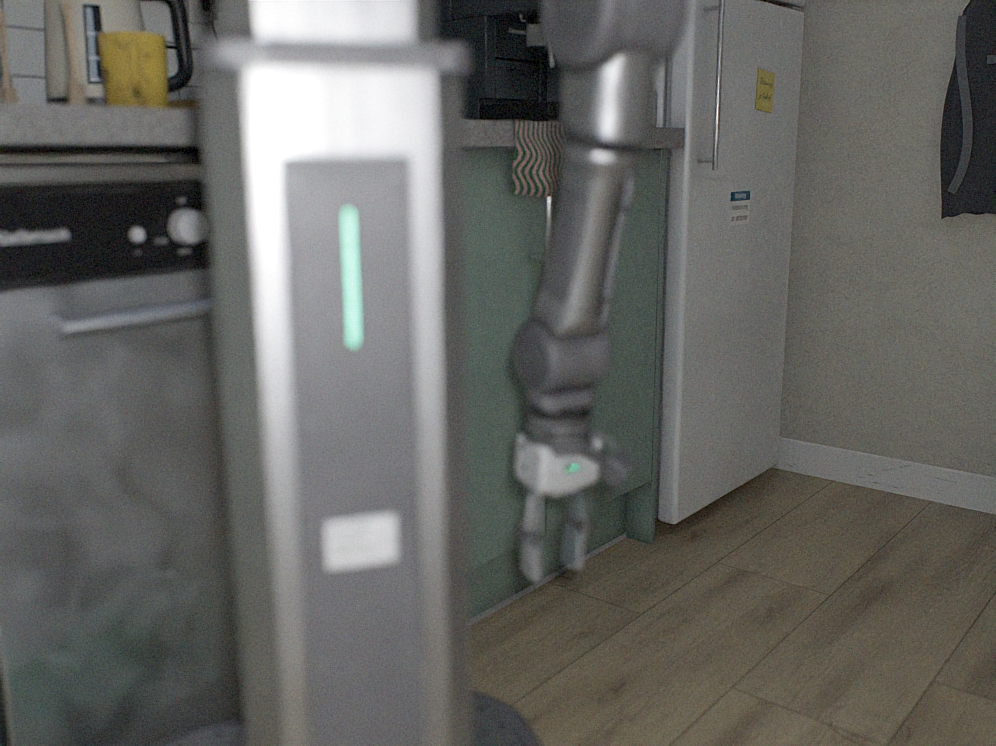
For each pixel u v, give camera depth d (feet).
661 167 6.401
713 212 6.778
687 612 5.936
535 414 2.961
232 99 1.802
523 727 3.295
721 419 7.330
